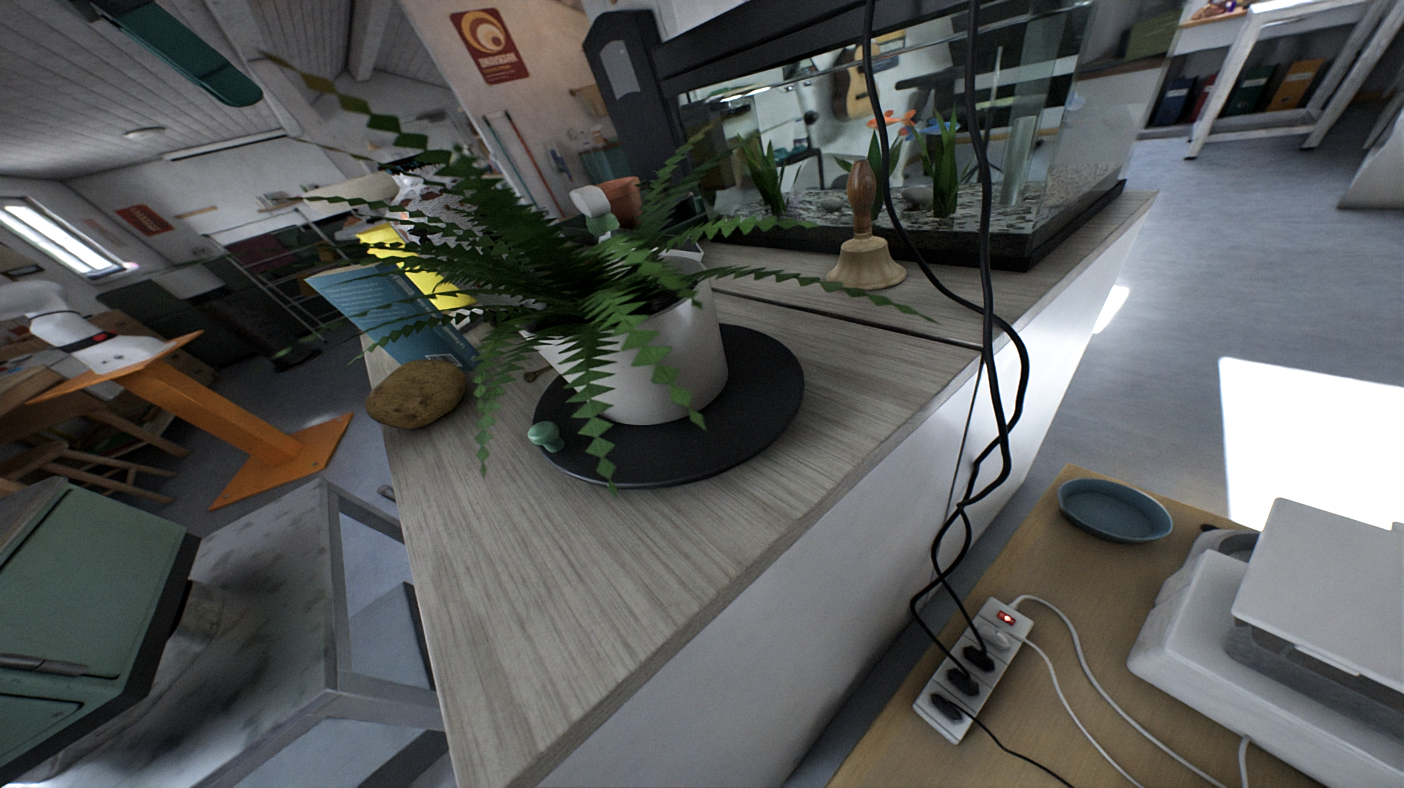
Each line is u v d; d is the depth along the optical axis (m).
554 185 4.128
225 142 4.938
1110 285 0.546
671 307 0.238
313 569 0.509
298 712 0.370
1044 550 0.696
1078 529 0.711
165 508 1.722
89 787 0.356
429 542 0.292
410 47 4.846
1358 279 1.192
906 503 0.371
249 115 4.179
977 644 0.590
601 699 0.187
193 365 2.971
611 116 2.576
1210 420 0.941
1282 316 1.145
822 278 0.498
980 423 0.418
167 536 0.498
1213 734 0.489
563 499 0.295
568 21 3.644
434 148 6.418
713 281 0.574
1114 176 0.473
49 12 1.733
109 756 0.375
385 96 5.867
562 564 0.250
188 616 0.450
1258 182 1.808
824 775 0.618
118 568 0.425
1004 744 0.523
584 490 0.298
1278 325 1.122
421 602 0.252
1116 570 0.648
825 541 0.281
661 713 0.233
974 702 0.540
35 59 2.054
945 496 0.464
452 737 0.188
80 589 0.384
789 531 0.236
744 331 0.395
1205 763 0.473
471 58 3.357
